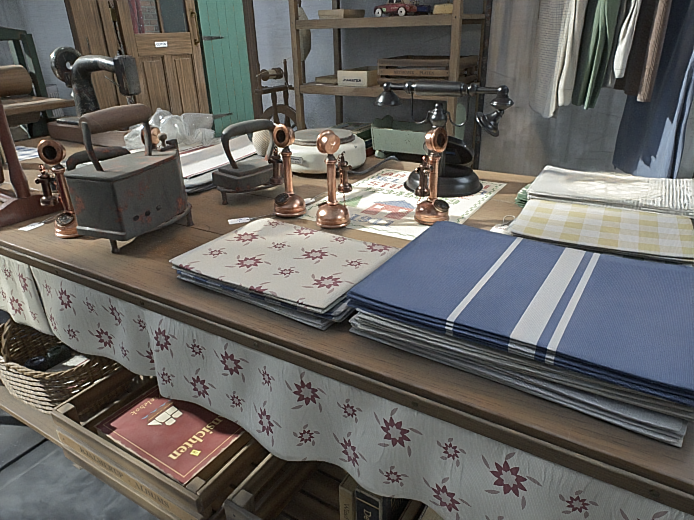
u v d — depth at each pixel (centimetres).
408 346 51.0
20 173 87.7
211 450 108.7
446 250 59.7
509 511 44.6
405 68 232.7
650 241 64.2
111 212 71.1
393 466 50.7
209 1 500.8
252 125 94.6
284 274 61.2
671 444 39.0
